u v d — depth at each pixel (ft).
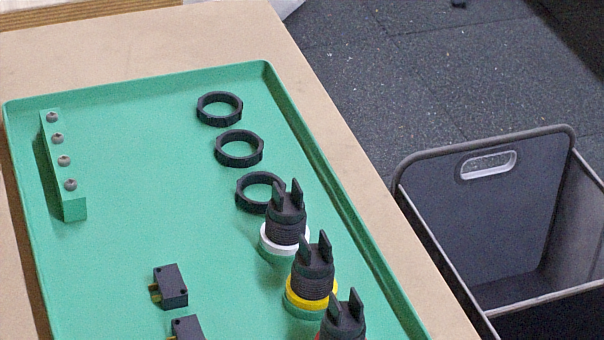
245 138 2.577
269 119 2.665
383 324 2.152
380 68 8.432
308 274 2.100
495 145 5.879
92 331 2.081
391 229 2.393
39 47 2.870
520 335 5.320
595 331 5.575
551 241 6.498
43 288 2.100
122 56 2.860
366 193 2.485
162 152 2.534
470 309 5.142
